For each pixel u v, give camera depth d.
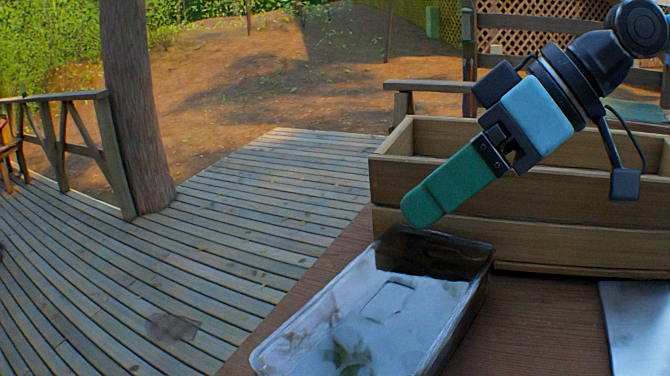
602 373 0.421
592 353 0.455
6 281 1.586
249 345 0.503
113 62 2.044
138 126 2.251
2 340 1.161
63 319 1.430
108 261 1.925
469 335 0.516
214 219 2.379
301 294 0.606
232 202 2.573
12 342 1.222
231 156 3.319
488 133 0.276
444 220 0.608
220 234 2.219
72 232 2.180
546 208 0.555
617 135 0.668
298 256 2.028
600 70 0.269
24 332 1.269
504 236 0.590
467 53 3.168
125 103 2.156
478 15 3.117
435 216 0.303
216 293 1.747
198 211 2.469
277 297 1.739
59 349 1.247
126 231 2.222
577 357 0.454
